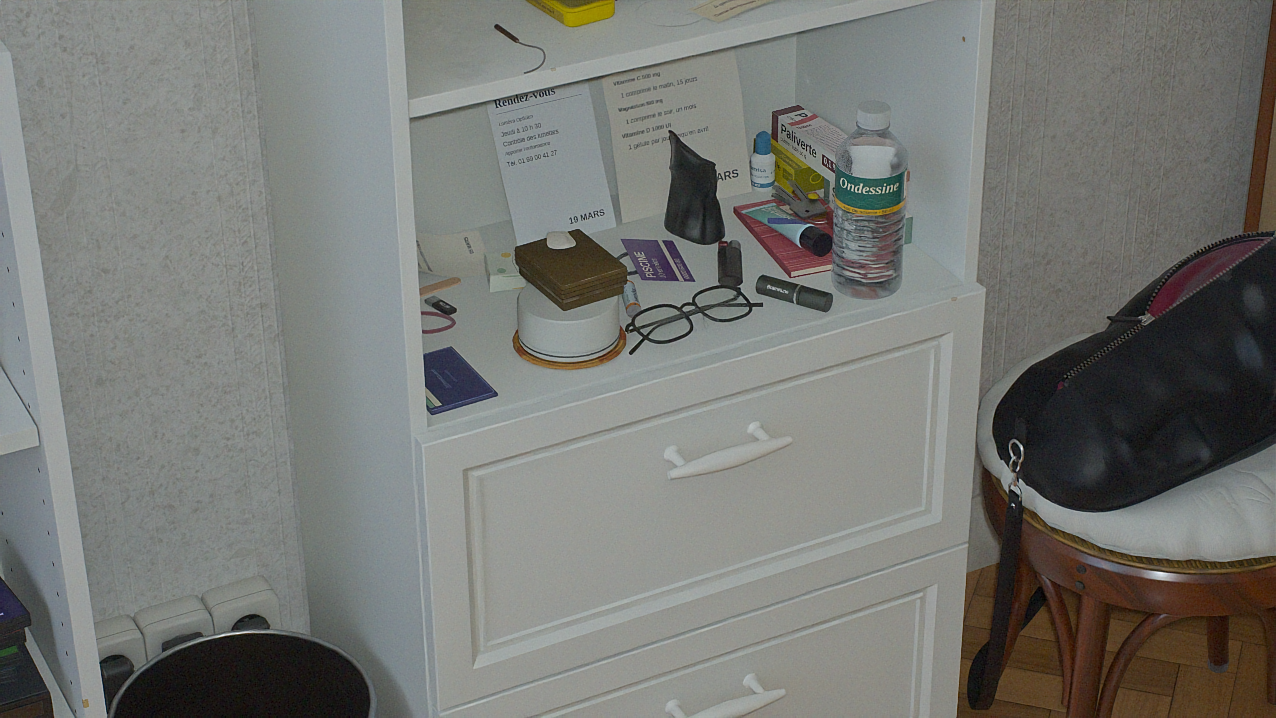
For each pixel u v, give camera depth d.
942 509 2.568
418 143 2.493
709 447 2.396
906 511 2.557
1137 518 2.485
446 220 2.549
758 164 2.615
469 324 2.404
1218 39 2.964
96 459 2.521
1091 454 2.471
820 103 2.635
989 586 3.134
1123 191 3.005
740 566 2.481
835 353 2.405
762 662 2.560
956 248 2.463
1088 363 2.507
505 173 2.510
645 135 2.563
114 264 2.431
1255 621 3.070
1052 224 2.976
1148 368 2.500
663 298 2.443
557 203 2.538
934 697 2.692
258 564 2.670
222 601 2.637
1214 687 2.962
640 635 2.454
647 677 2.484
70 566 2.178
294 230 2.410
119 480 2.544
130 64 2.345
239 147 2.436
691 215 2.528
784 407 2.417
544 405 2.284
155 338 2.489
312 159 2.305
